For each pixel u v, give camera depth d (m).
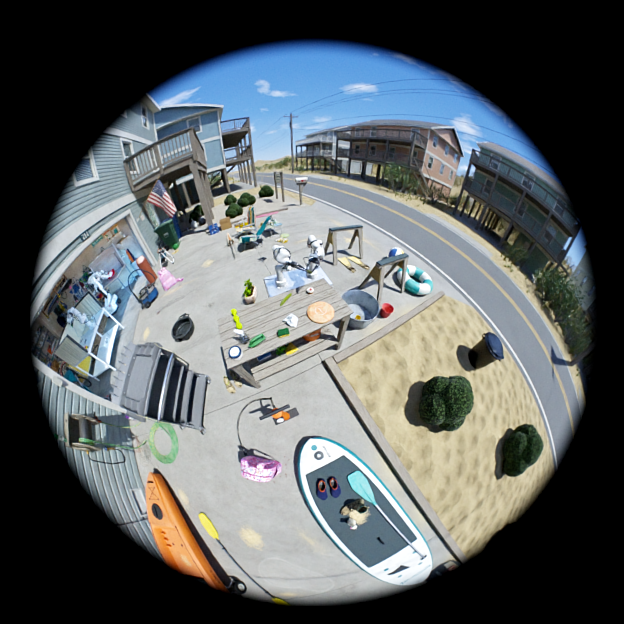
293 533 0.804
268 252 3.606
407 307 2.639
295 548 0.650
